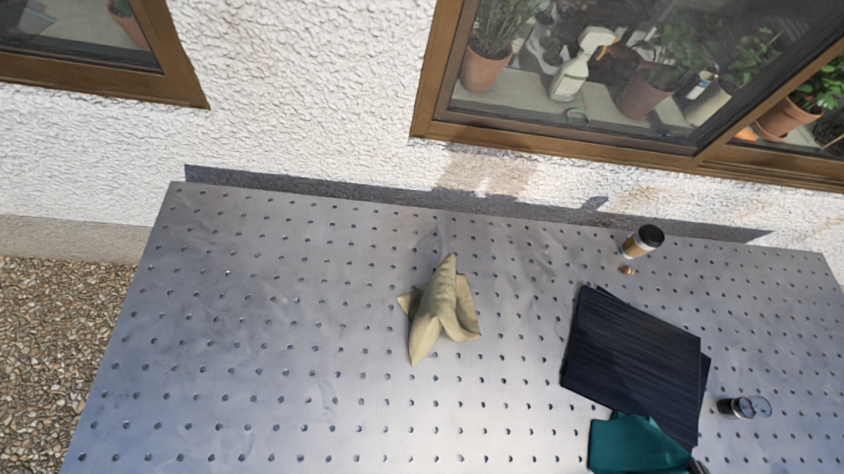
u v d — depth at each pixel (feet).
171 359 2.400
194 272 2.665
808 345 3.367
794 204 3.826
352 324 2.708
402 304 2.824
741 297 3.467
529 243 3.322
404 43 2.277
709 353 3.144
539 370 2.811
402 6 2.085
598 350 2.914
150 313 2.496
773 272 3.677
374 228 3.126
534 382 2.764
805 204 3.828
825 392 3.197
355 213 3.113
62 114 2.779
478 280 3.049
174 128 2.895
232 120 2.820
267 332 2.578
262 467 2.239
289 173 3.390
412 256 3.035
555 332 2.971
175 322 2.500
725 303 3.403
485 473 2.442
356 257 2.942
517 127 3.001
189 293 2.597
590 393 2.751
